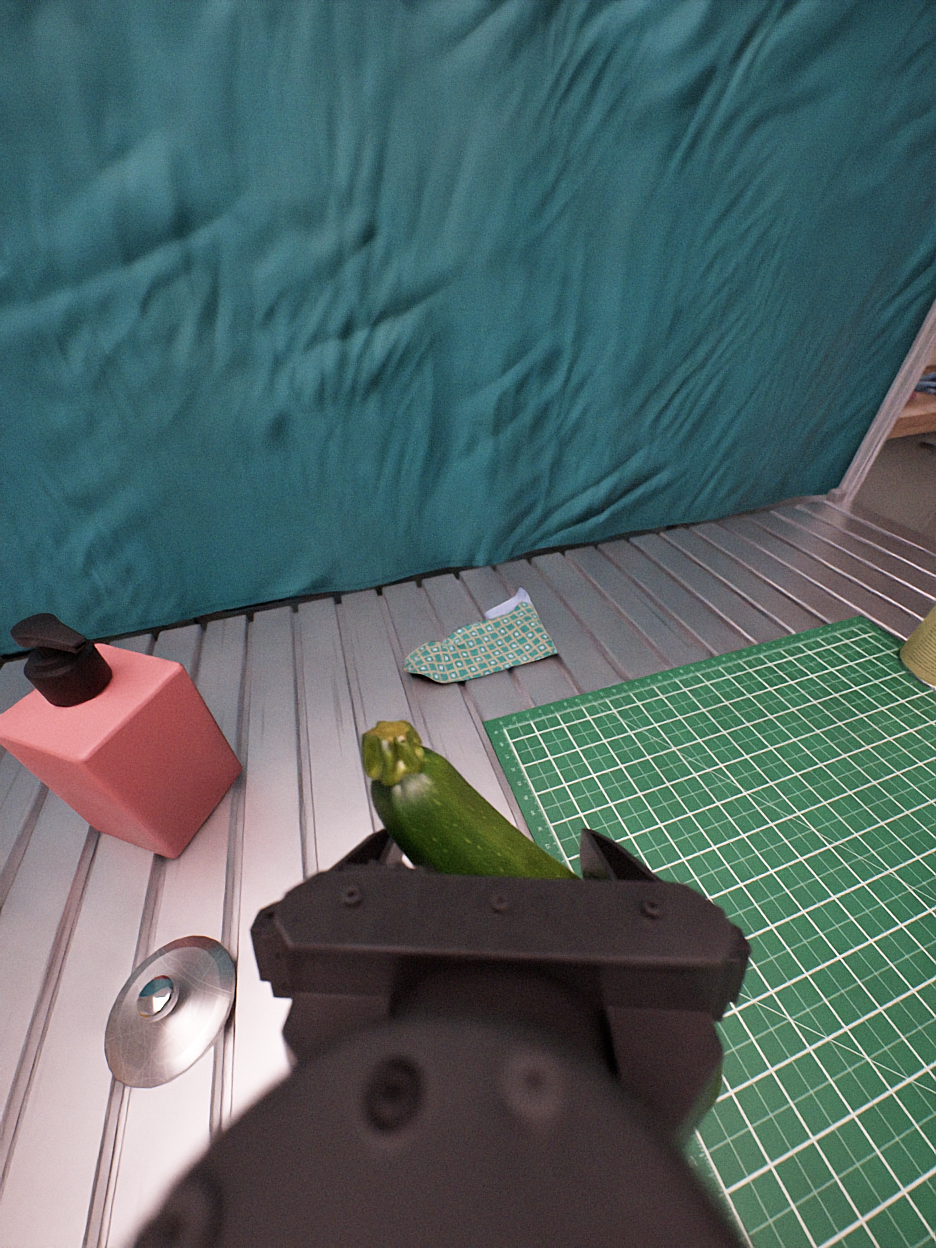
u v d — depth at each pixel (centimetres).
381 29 30.8
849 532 65.3
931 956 26.5
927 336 58.2
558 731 39.6
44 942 28.4
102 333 36.1
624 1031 11.5
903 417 81.2
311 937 10.7
